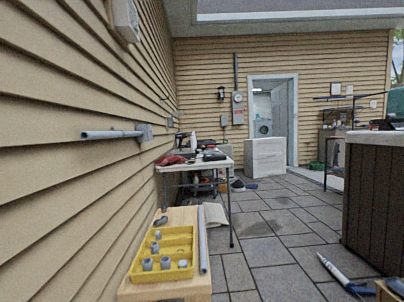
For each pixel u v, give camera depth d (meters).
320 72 4.071
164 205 1.098
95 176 0.649
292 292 1.094
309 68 4.043
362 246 1.291
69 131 0.518
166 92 2.524
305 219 1.926
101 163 0.673
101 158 0.681
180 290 0.563
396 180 1.037
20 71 0.388
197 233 0.850
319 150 4.269
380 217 1.146
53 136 0.456
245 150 3.754
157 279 0.581
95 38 0.724
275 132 5.208
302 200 2.412
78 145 0.569
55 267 0.435
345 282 1.087
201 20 3.316
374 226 1.190
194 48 3.857
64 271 0.474
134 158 1.064
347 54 4.057
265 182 3.300
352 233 1.369
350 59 4.075
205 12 3.490
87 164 0.590
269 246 1.528
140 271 0.630
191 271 0.586
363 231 1.274
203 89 3.992
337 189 2.728
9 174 0.349
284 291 1.104
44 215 0.420
